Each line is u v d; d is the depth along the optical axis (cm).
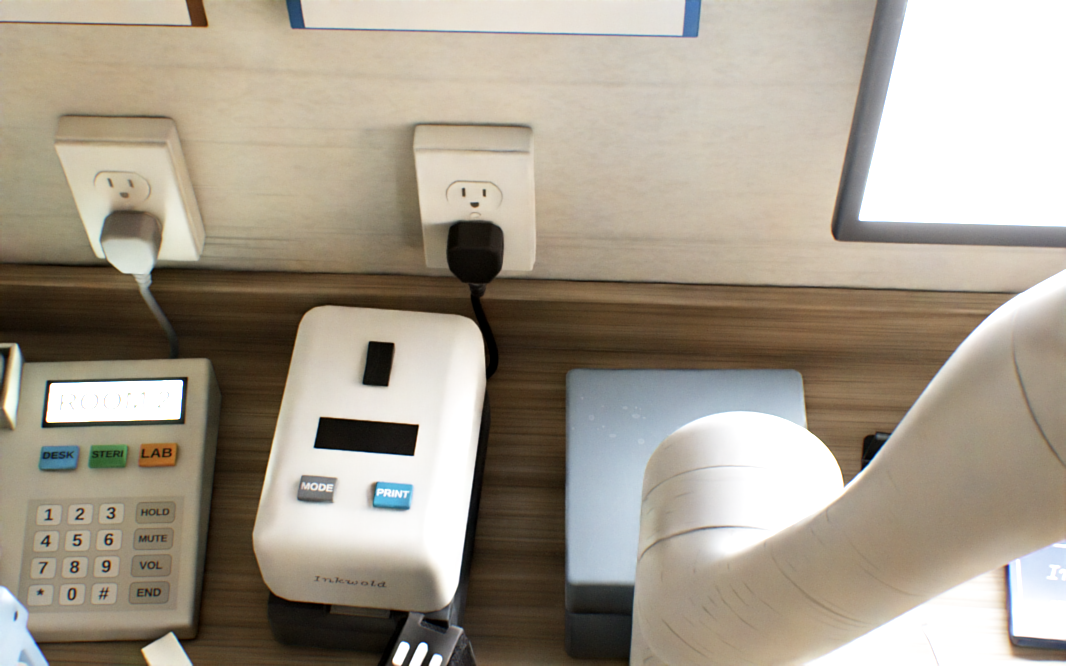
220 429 115.1
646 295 113.2
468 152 100.9
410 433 99.3
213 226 112.1
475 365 103.2
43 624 104.6
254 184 108.3
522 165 101.3
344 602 99.8
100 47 98.8
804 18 93.6
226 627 106.5
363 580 97.1
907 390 115.4
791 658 73.7
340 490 97.3
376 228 111.3
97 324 118.8
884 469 64.9
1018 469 60.9
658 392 103.6
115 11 94.2
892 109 85.4
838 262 111.4
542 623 106.1
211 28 97.0
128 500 107.9
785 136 101.6
